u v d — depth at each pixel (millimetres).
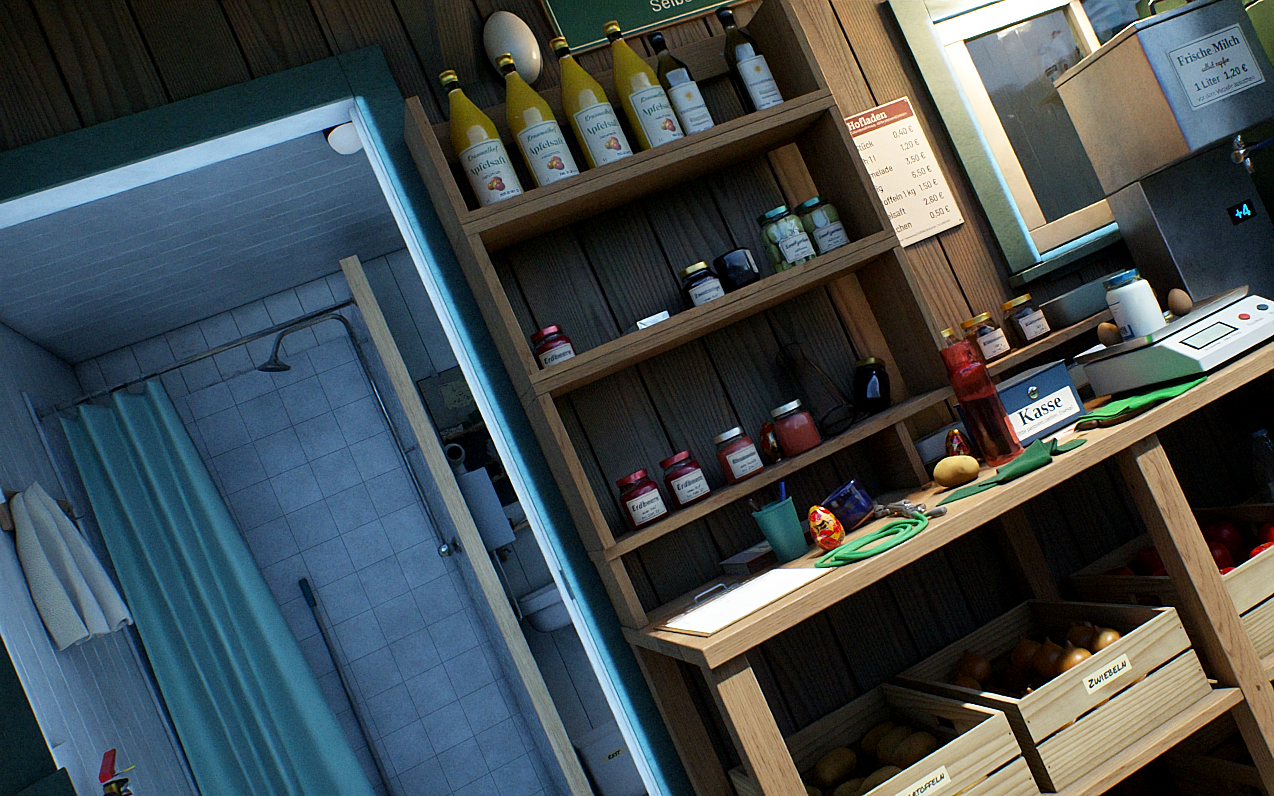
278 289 4396
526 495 2185
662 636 1825
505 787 4379
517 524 4511
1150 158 2351
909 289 2233
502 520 3753
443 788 4312
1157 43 2259
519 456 2142
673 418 2261
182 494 3463
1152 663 1864
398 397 3630
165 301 3923
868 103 2514
